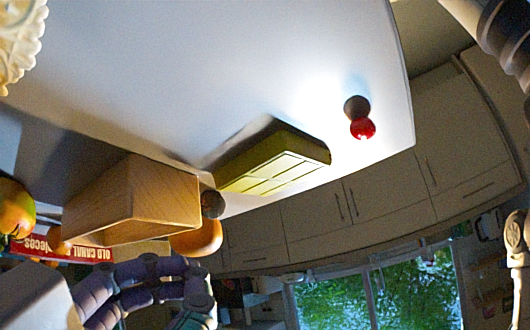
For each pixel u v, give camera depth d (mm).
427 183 1022
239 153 173
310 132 162
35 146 106
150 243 324
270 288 1713
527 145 603
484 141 844
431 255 1129
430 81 1152
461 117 951
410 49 995
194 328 63
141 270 86
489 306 809
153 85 95
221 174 188
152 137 132
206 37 79
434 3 709
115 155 141
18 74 57
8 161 108
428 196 1003
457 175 921
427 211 988
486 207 754
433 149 1034
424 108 1104
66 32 56
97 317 62
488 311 799
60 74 71
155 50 79
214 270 1794
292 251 1422
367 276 1627
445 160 979
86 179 164
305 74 108
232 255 1715
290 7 73
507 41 167
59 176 149
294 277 1684
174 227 188
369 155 226
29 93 71
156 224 202
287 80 110
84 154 131
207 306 75
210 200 218
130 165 137
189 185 182
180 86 100
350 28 84
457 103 975
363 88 123
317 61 101
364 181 1253
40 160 121
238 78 103
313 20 79
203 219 248
